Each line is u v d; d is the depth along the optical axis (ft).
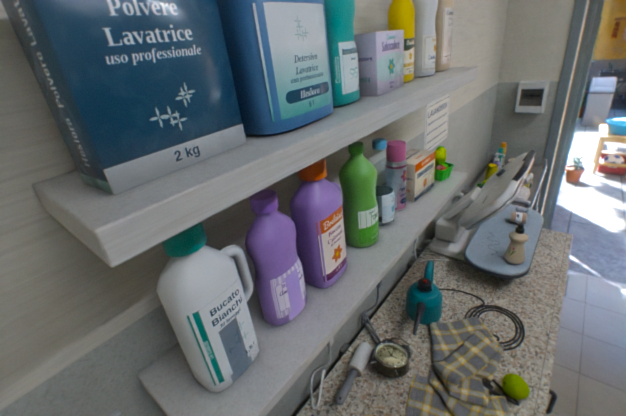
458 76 2.951
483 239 4.781
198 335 1.505
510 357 3.419
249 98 1.511
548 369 3.249
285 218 1.918
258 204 1.768
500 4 6.599
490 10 6.108
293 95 1.559
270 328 2.066
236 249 1.732
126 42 1.024
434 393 3.146
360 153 2.473
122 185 1.091
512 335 3.660
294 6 1.453
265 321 2.125
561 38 6.745
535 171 7.583
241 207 2.249
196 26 1.207
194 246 1.431
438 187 3.654
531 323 3.774
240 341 1.717
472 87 6.149
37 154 1.325
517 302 4.085
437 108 4.862
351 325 4.017
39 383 1.487
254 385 1.719
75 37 0.914
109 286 1.655
